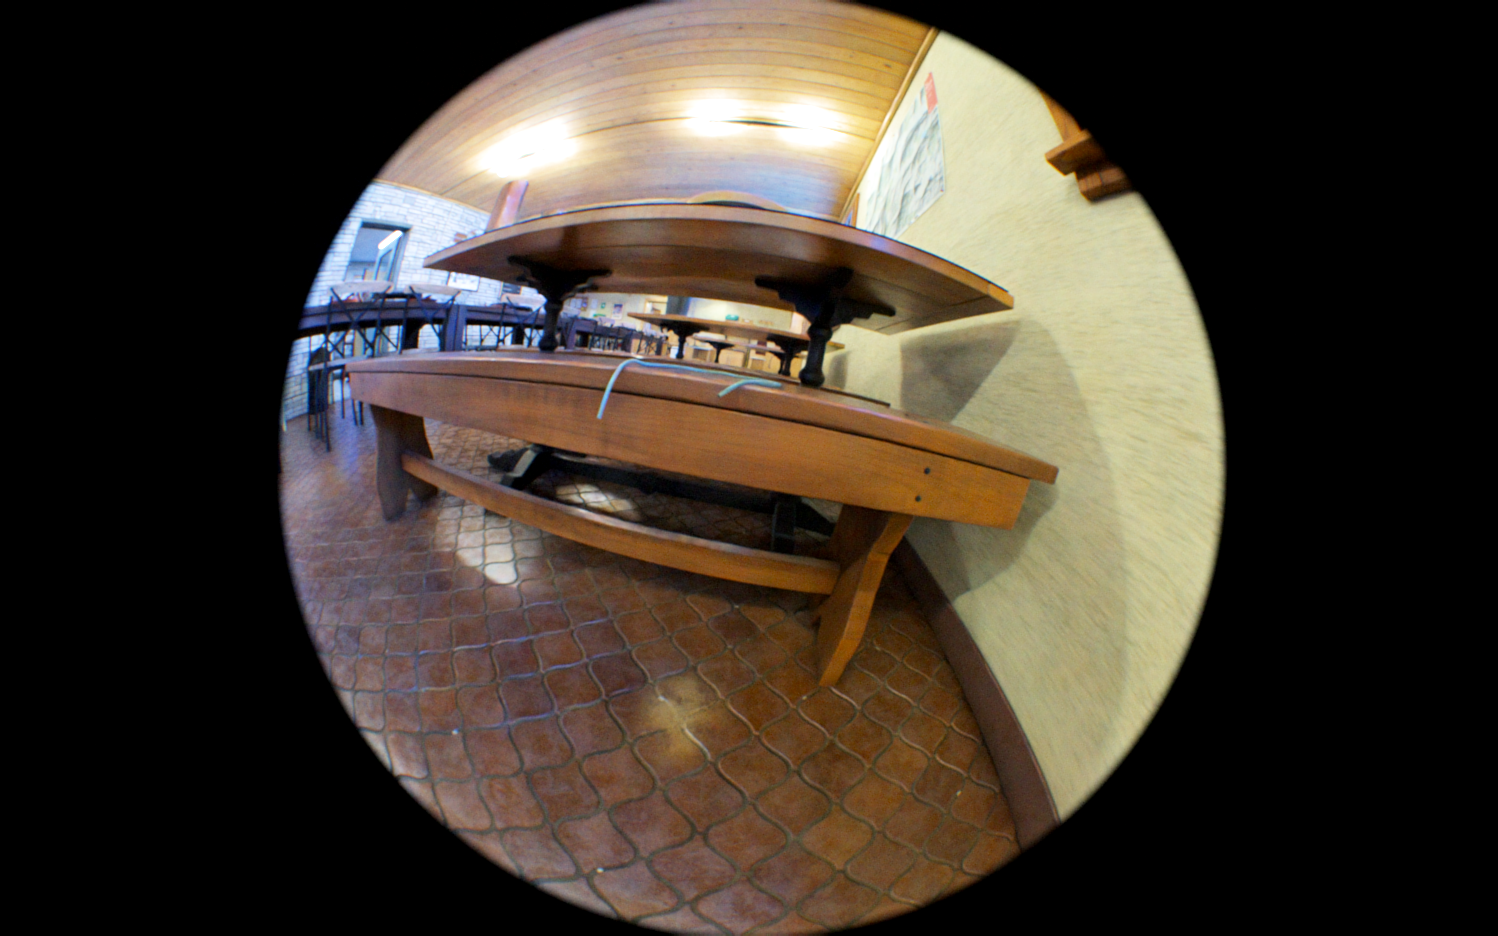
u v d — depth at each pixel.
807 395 0.322
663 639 0.509
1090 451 0.287
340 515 0.348
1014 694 0.302
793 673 0.483
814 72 0.800
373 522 0.431
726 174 2.344
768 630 0.582
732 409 0.325
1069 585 0.283
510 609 0.452
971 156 0.478
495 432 0.348
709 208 0.422
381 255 1.296
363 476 0.563
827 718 0.392
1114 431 0.237
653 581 0.660
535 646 0.401
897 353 1.181
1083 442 0.304
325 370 0.417
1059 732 0.169
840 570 0.513
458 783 0.110
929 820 0.183
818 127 1.395
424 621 0.317
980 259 0.579
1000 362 0.538
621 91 0.960
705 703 0.398
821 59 0.662
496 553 0.578
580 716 0.314
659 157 2.008
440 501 0.667
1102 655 0.170
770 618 0.617
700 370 0.447
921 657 0.528
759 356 8.541
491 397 0.334
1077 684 0.189
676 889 0.097
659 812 0.208
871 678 0.478
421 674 0.224
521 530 0.694
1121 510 0.212
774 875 0.132
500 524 0.685
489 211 2.406
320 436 0.565
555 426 0.340
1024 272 0.418
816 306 0.789
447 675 0.257
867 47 0.460
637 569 0.686
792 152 1.826
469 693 0.255
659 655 0.472
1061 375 0.354
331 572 0.204
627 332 4.324
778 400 0.316
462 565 0.494
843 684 0.464
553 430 0.342
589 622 0.498
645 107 1.213
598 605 0.546
